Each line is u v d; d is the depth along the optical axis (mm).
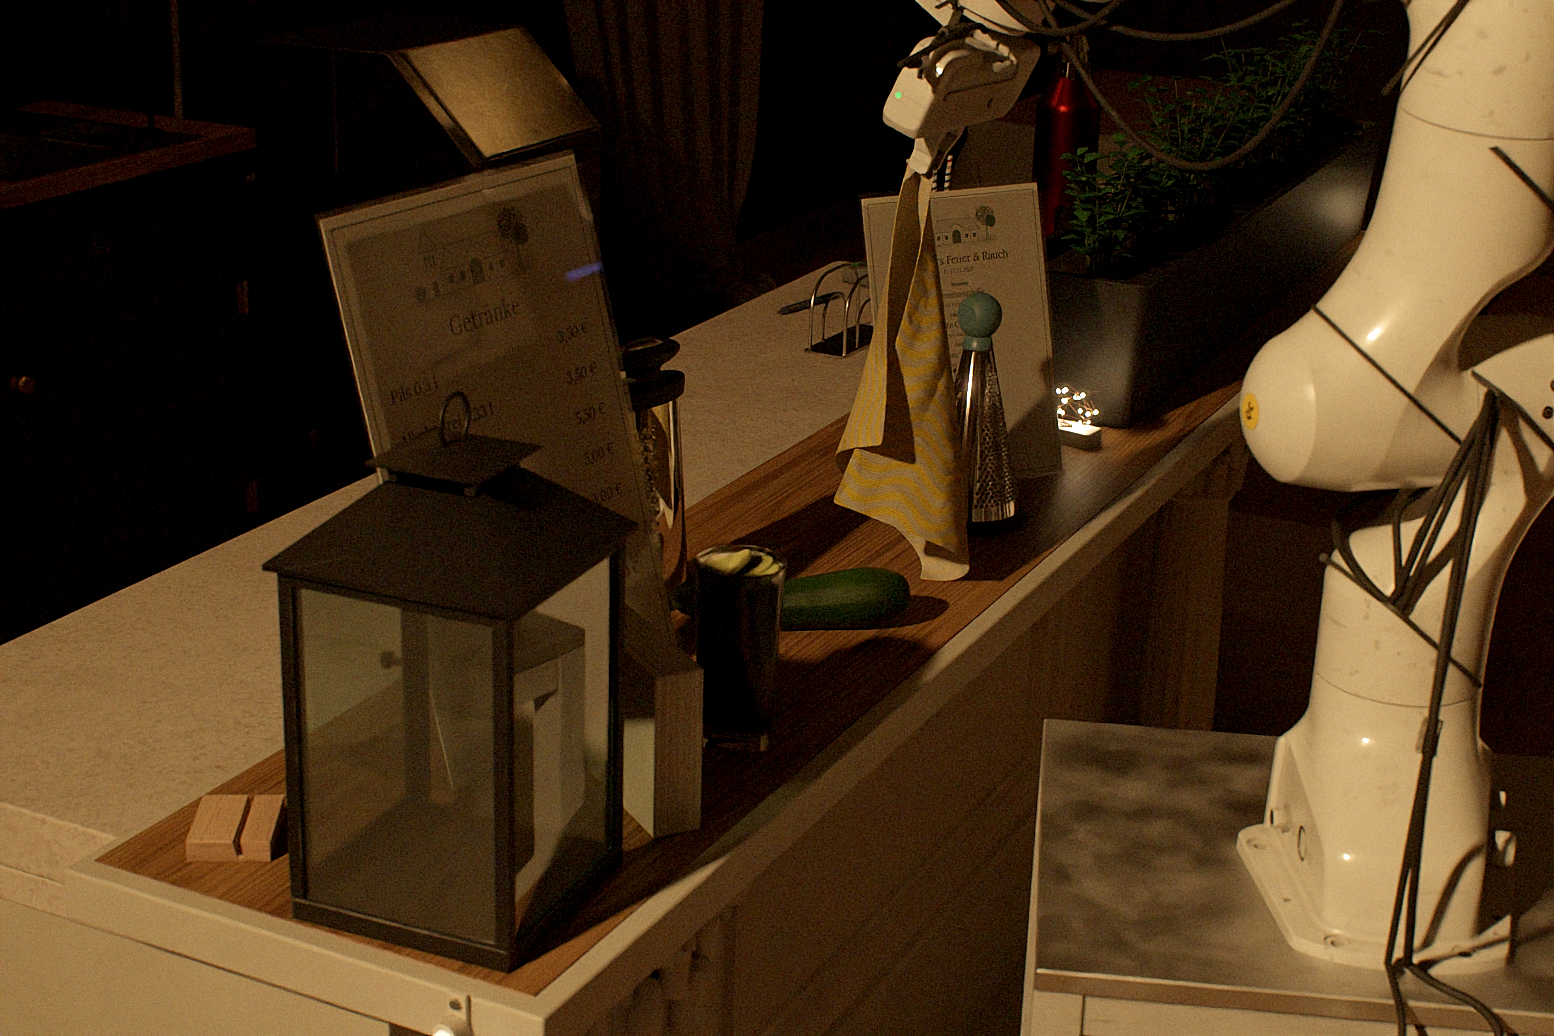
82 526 3997
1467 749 1548
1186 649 2961
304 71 4773
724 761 1763
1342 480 1480
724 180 6253
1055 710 2816
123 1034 1706
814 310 3045
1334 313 1468
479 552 1406
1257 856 1607
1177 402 2680
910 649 1977
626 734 1662
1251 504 5135
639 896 1566
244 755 1765
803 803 1729
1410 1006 1453
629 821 1667
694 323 6403
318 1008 1608
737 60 6255
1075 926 1528
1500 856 1538
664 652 1643
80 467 3967
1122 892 1573
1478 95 1383
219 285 4196
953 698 2504
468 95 4769
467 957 1476
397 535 1427
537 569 1423
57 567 3960
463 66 4818
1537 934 1537
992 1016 2770
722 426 2567
